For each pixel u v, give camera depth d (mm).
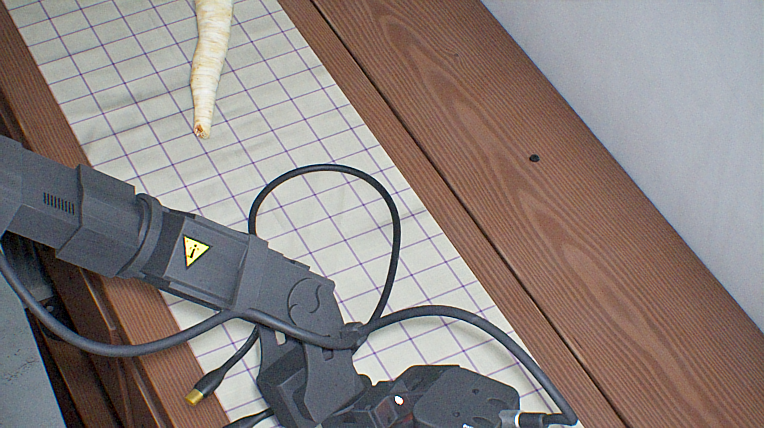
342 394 930
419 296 1246
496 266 1268
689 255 1274
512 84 1408
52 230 844
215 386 1181
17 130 1403
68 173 865
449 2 1482
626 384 1190
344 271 1264
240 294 863
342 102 1392
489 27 1458
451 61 1428
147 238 863
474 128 1371
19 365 1175
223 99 1396
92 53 1437
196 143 1360
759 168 1155
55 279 1475
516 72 1418
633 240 1285
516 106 1389
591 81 1344
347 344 888
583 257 1273
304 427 934
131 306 1243
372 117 1382
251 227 1287
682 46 1194
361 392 952
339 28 1459
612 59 1298
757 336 1219
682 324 1228
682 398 1181
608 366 1201
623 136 1325
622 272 1263
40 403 1152
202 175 1335
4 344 1188
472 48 1439
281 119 1379
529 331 1225
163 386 1191
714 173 1214
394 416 936
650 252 1276
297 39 1447
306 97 1397
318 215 1304
